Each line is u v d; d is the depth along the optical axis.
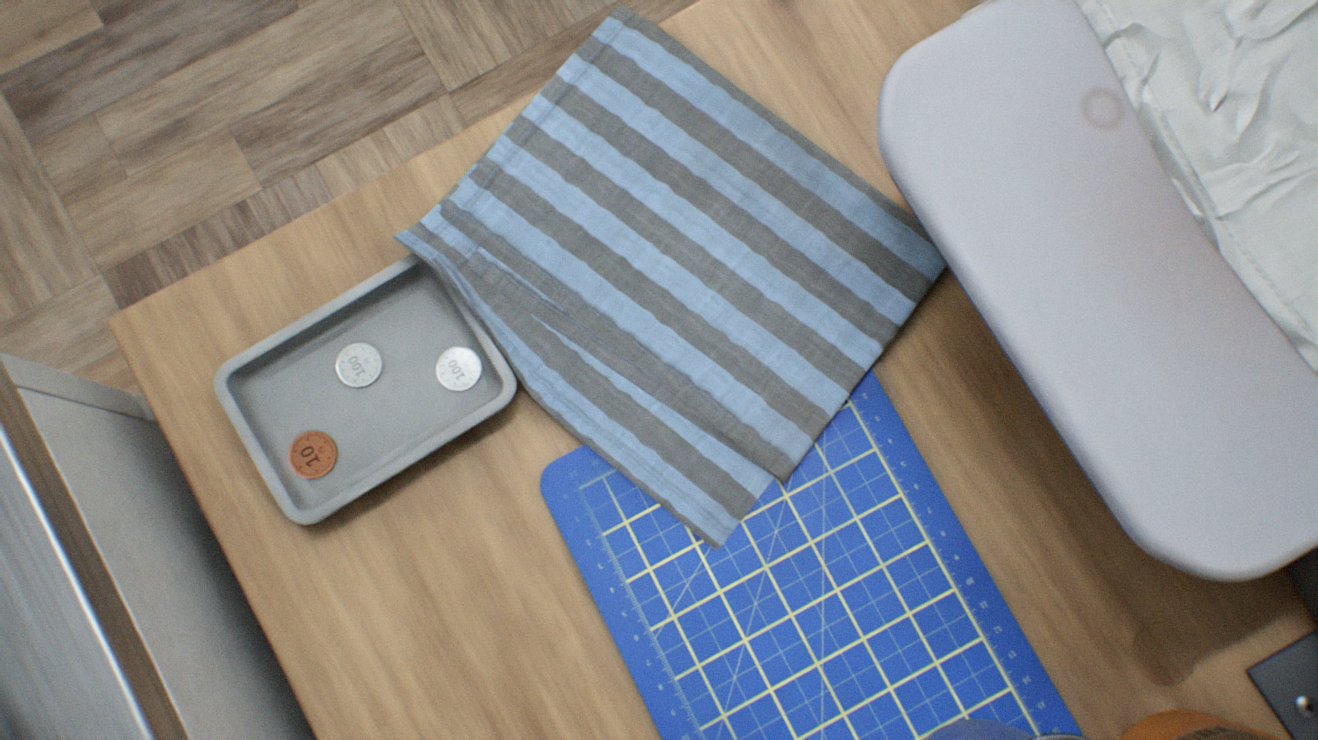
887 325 0.582
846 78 0.614
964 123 0.478
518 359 0.576
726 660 0.556
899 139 0.476
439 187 0.603
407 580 0.566
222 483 0.574
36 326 1.364
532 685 0.557
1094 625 0.563
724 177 0.599
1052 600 0.565
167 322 0.589
